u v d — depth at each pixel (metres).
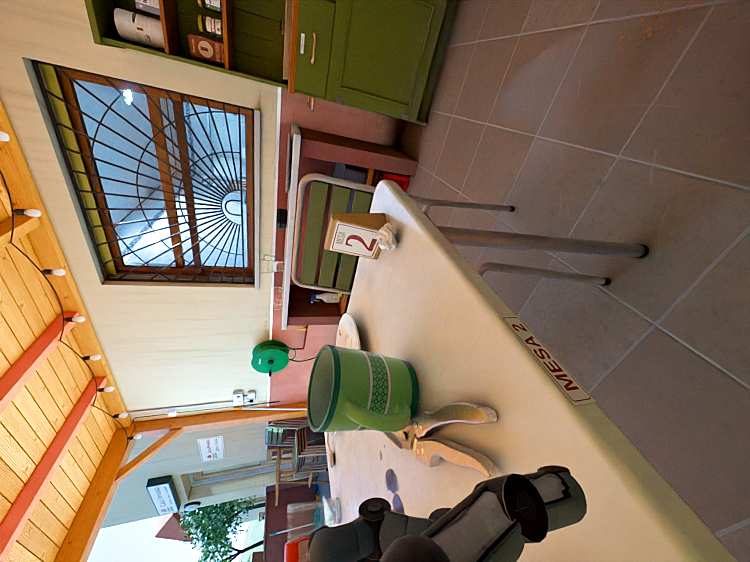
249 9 1.626
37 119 1.655
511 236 0.567
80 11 1.476
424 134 1.880
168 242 3.518
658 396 0.695
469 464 0.220
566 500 0.094
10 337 1.821
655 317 0.707
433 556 0.070
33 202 1.819
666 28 0.708
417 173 1.953
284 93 1.902
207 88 1.783
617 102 0.805
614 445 0.149
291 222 1.904
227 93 1.824
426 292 0.324
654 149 0.721
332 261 1.075
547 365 0.188
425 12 1.498
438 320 0.298
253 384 3.420
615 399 0.781
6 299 1.784
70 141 1.840
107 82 1.767
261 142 2.028
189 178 2.178
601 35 0.853
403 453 0.363
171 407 3.243
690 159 0.657
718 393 0.602
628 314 0.760
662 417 0.687
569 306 0.913
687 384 0.648
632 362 0.748
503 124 1.215
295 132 1.665
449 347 0.278
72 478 2.457
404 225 0.387
